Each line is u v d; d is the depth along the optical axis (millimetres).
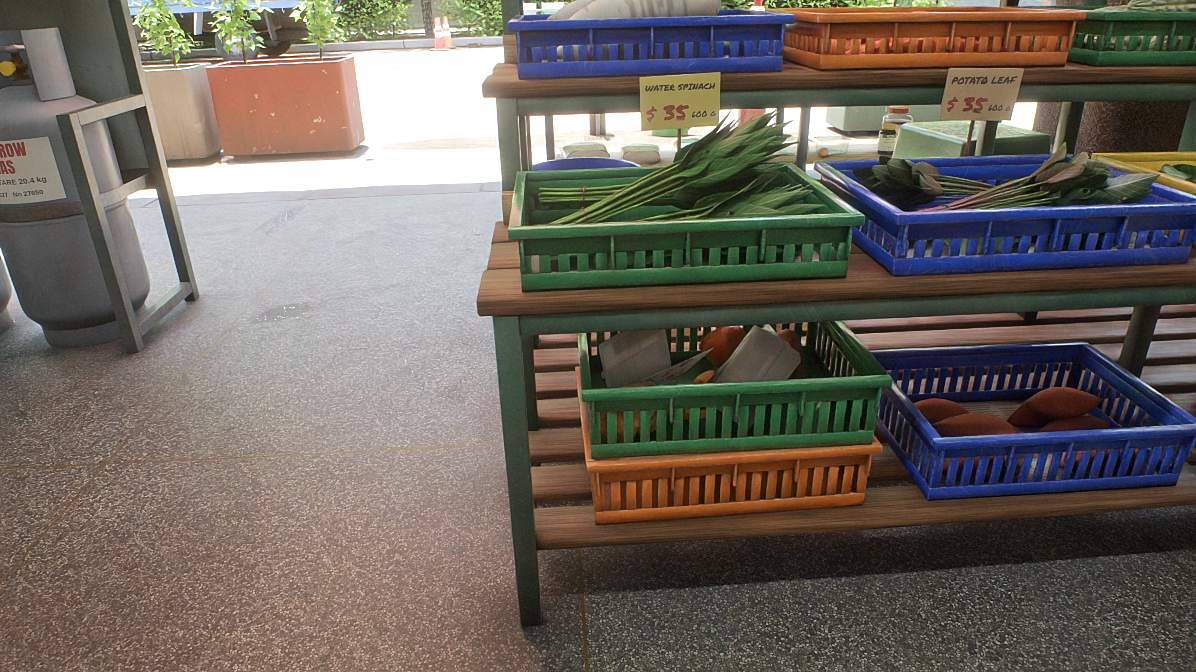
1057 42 1129
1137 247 900
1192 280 904
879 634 1041
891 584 1128
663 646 1034
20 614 1105
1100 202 896
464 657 1025
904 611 1078
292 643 1052
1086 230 886
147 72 3915
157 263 2587
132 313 1910
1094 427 1157
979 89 1076
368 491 1373
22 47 1774
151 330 2062
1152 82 1124
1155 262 910
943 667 986
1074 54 1172
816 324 1227
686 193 1008
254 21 10272
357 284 2344
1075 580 1120
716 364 1197
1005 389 1319
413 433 1550
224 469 1445
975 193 1062
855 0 12764
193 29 10261
